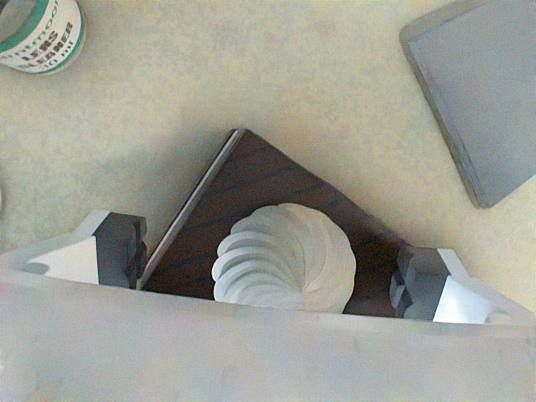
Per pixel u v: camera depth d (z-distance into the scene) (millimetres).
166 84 155
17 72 145
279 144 165
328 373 65
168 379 60
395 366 67
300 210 115
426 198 179
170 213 161
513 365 68
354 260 120
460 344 73
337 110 167
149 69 153
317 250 109
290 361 66
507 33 172
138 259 125
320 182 127
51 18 104
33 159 150
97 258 114
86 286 78
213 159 150
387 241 133
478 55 170
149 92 155
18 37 94
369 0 164
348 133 169
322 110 166
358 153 171
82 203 155
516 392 62
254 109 162
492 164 178
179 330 70
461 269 115
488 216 185
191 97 157
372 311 135
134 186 158
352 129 169
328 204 128
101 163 155
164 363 63
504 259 190
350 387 63
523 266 193
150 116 156
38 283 76
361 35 165
